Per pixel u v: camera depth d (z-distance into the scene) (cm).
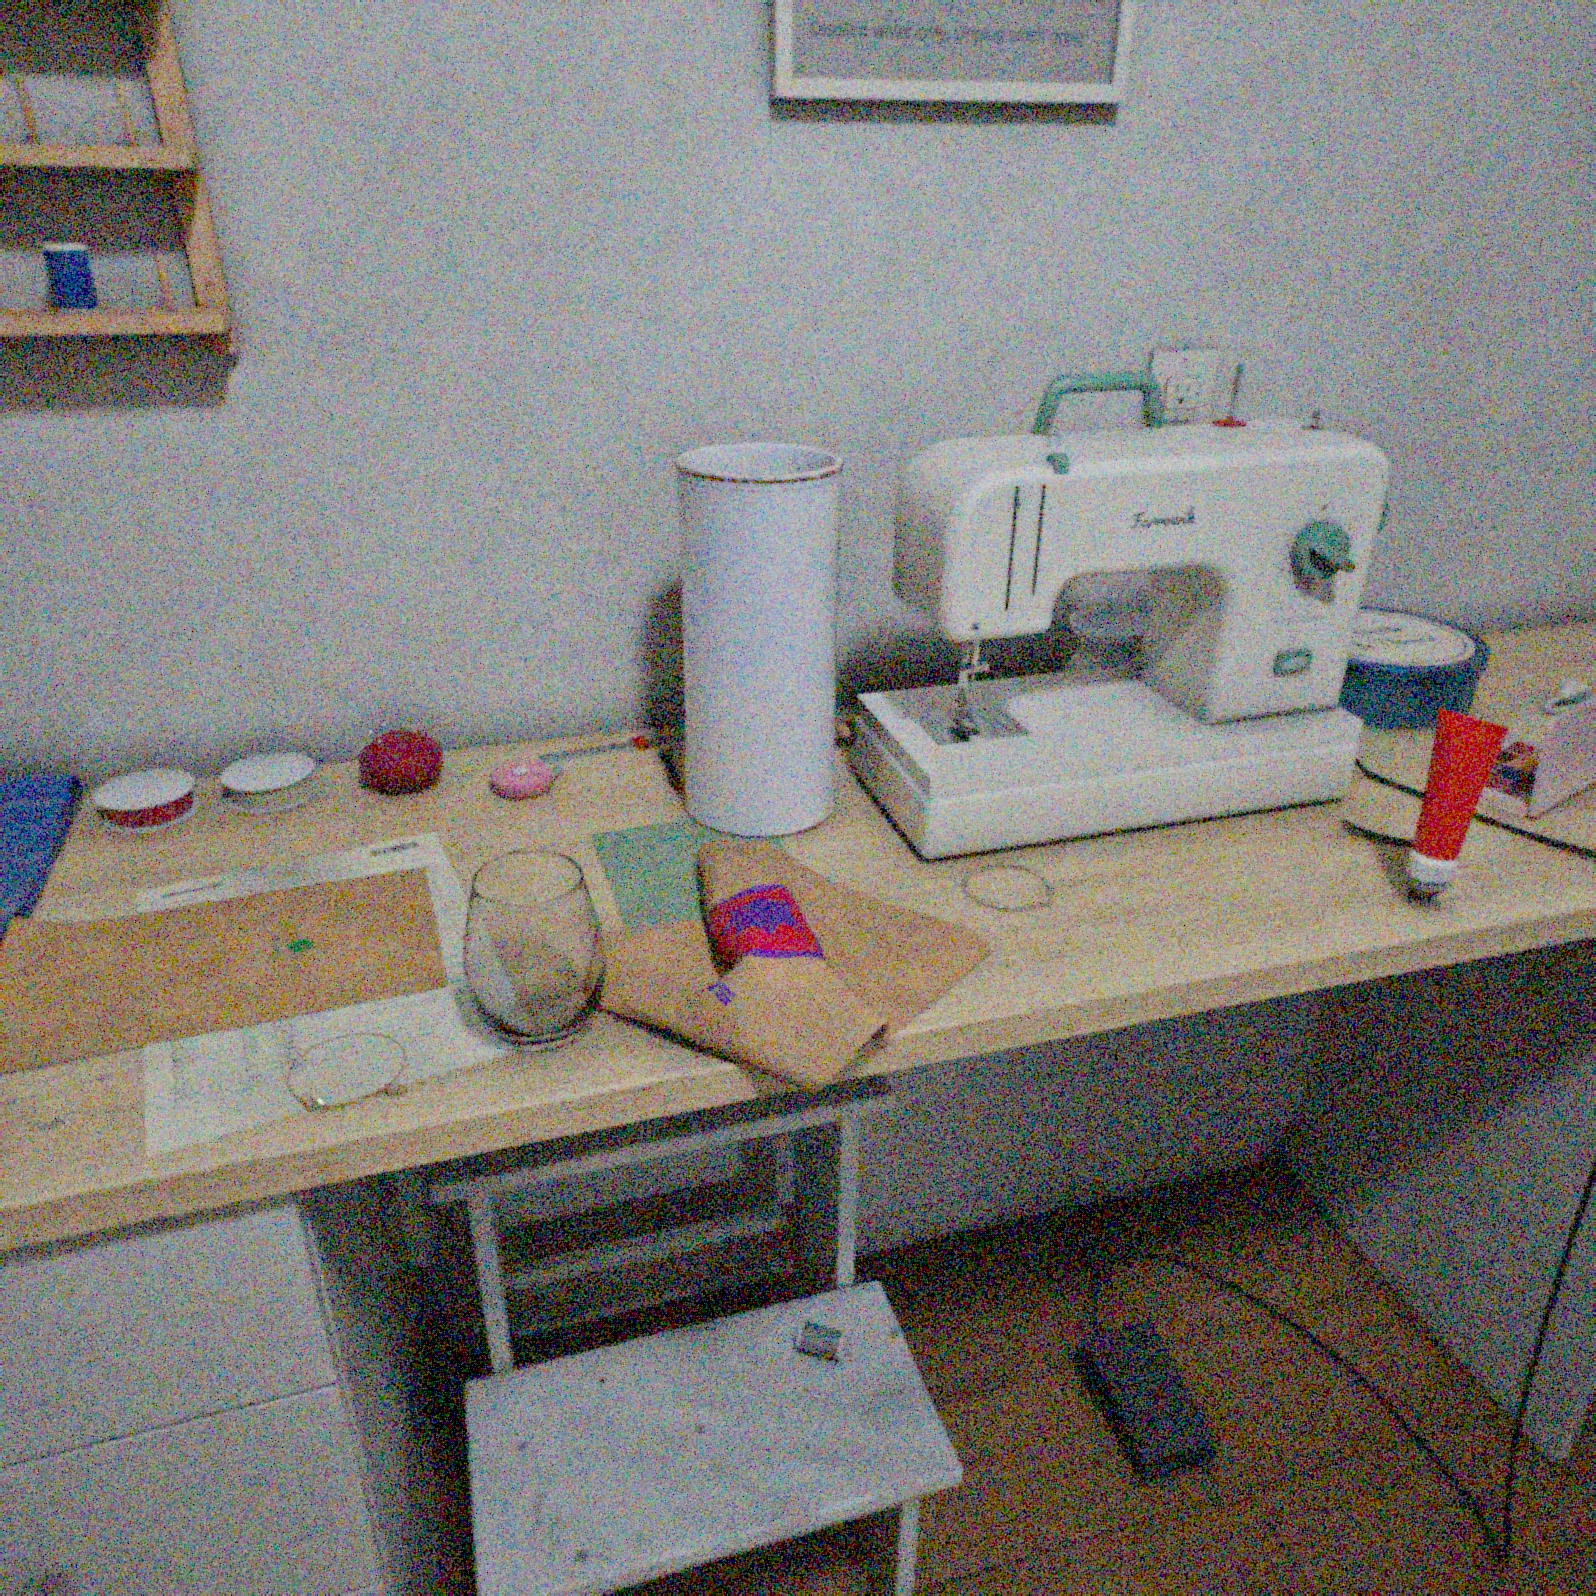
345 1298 83.4
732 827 97.5
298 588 102.4
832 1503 103.1
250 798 100.7
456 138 91.6
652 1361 114.8
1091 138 104.8
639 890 90.5
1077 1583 122.4
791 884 88.7
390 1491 94.4
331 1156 67.9
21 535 94.9
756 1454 106.8
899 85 96.8
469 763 109.4
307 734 108.0
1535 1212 131.7
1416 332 122.2
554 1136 71.8
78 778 102.3
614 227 97.2
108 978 80.5
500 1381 112.9
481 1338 144.7
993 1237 160.6
